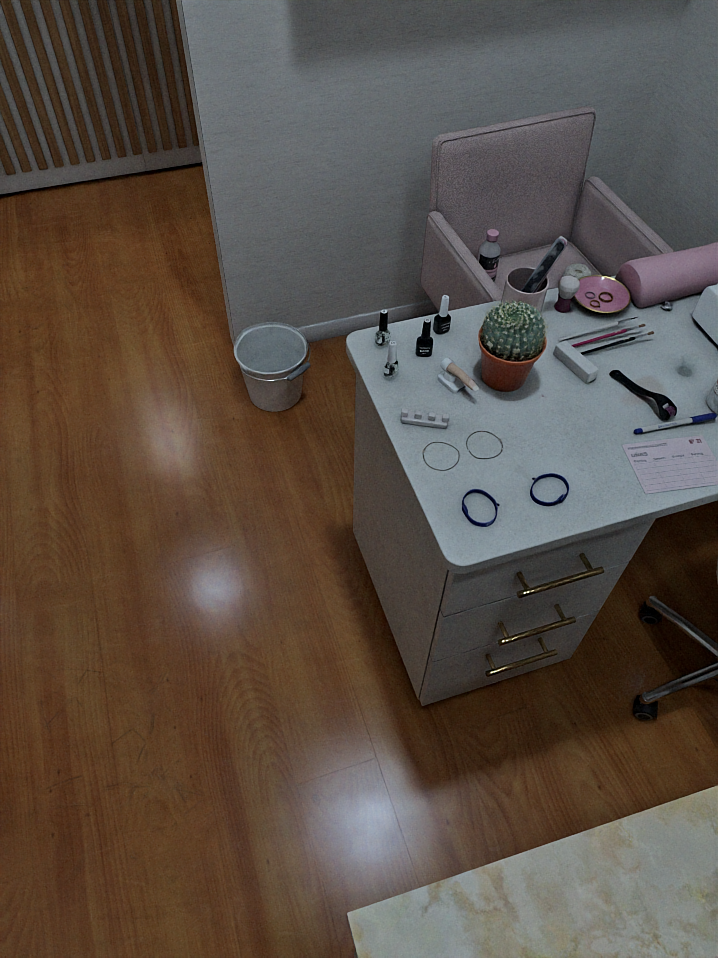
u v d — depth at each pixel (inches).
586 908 31.53
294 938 58.30
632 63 82.09
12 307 102.42
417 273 95.94
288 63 70.49
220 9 65.12
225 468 86.10
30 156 114.19
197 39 66.40
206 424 90.10
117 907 59.42
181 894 60.03
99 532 80.64
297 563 78.62
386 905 31.50
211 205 81.30
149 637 73.37
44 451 87.28
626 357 55.15
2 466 85.87
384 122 78.24
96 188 119.95
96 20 102.96
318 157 78.97
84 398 92.41
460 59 75.52
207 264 108.61
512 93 80.32
